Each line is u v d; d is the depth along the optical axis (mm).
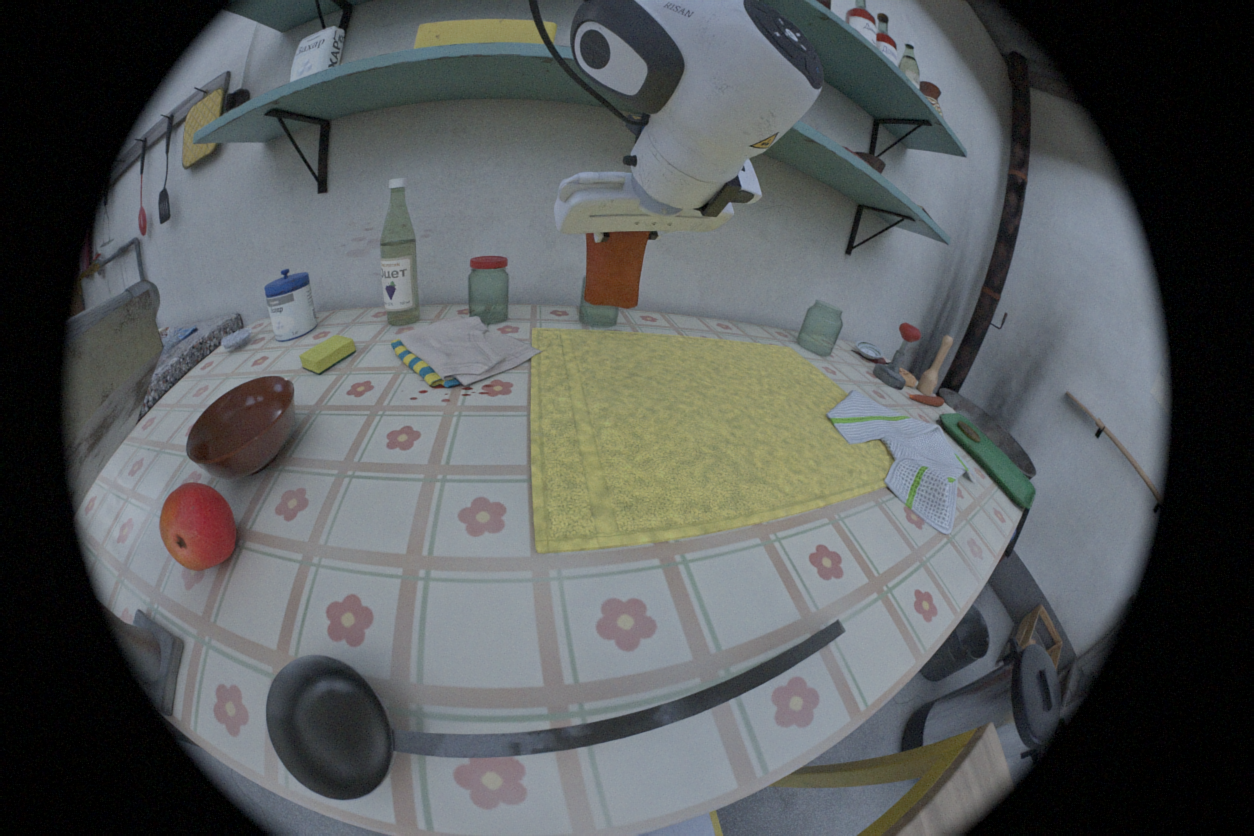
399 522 212
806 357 673
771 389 490
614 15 107
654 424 367
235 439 198
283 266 468
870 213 702
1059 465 546
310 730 62
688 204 251
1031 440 739
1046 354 640
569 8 327
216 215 302
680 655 167
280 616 112
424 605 165
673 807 81
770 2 244
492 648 154
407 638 143
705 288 766
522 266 649
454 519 228
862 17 234
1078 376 446
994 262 784
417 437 294
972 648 489
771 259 750
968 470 346
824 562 233
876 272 828
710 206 252
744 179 244
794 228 707
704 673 156
